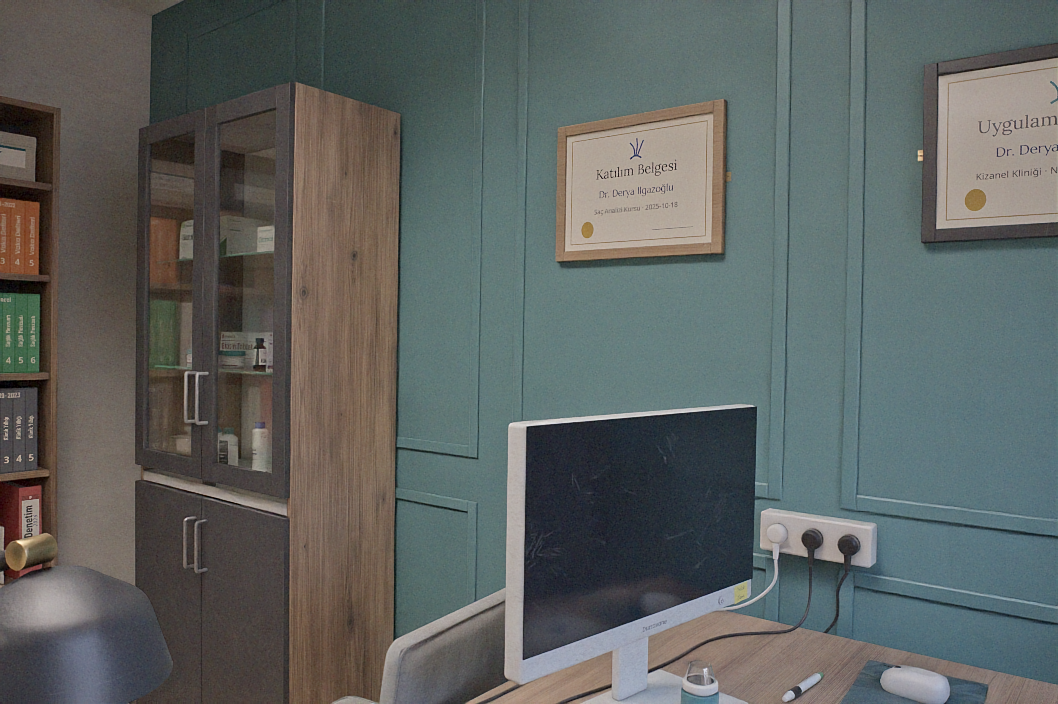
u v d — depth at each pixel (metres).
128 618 0.459
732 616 1.640
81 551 3.097
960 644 1.458
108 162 3.143
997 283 1.421
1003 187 1.403
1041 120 1.366
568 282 1.992
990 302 1.428
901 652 1.453
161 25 3.211
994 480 1.425
